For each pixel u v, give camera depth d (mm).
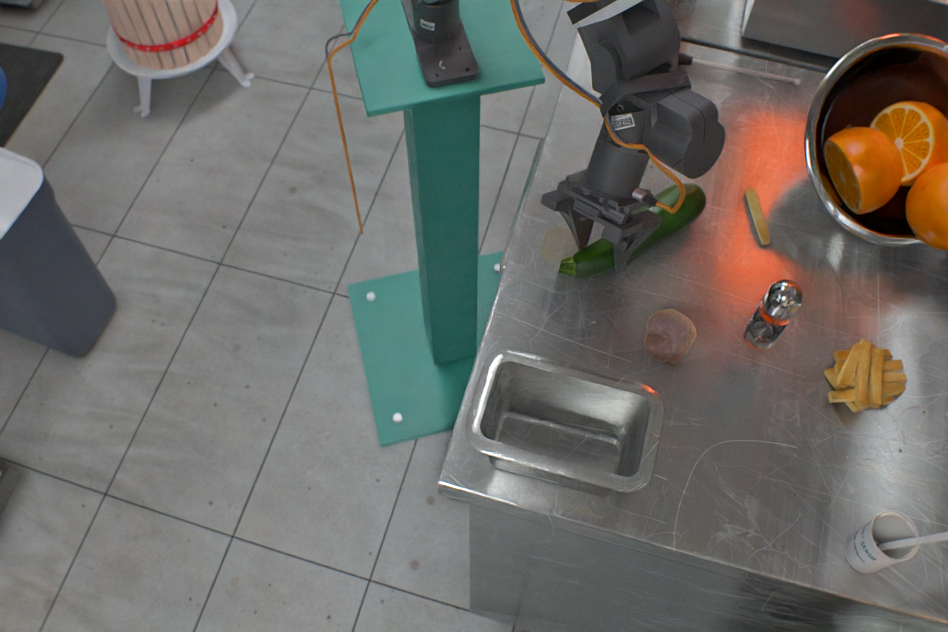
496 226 2045
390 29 1093
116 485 1724
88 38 2385
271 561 1647
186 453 1759
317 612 1599
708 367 884
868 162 889
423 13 1031
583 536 839
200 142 2182
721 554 787
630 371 882
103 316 1874
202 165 2144
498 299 926
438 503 1706
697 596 915
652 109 746
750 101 1073
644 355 892
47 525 1680
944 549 786
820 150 985
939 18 996
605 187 824
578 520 804
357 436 1778
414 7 1036
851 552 769
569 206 865
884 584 771
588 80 1090
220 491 1718
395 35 1088
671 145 747
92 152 2169
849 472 826
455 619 1593
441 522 1686
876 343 898
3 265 1494
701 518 804
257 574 1635
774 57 1115
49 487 1720
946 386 872
